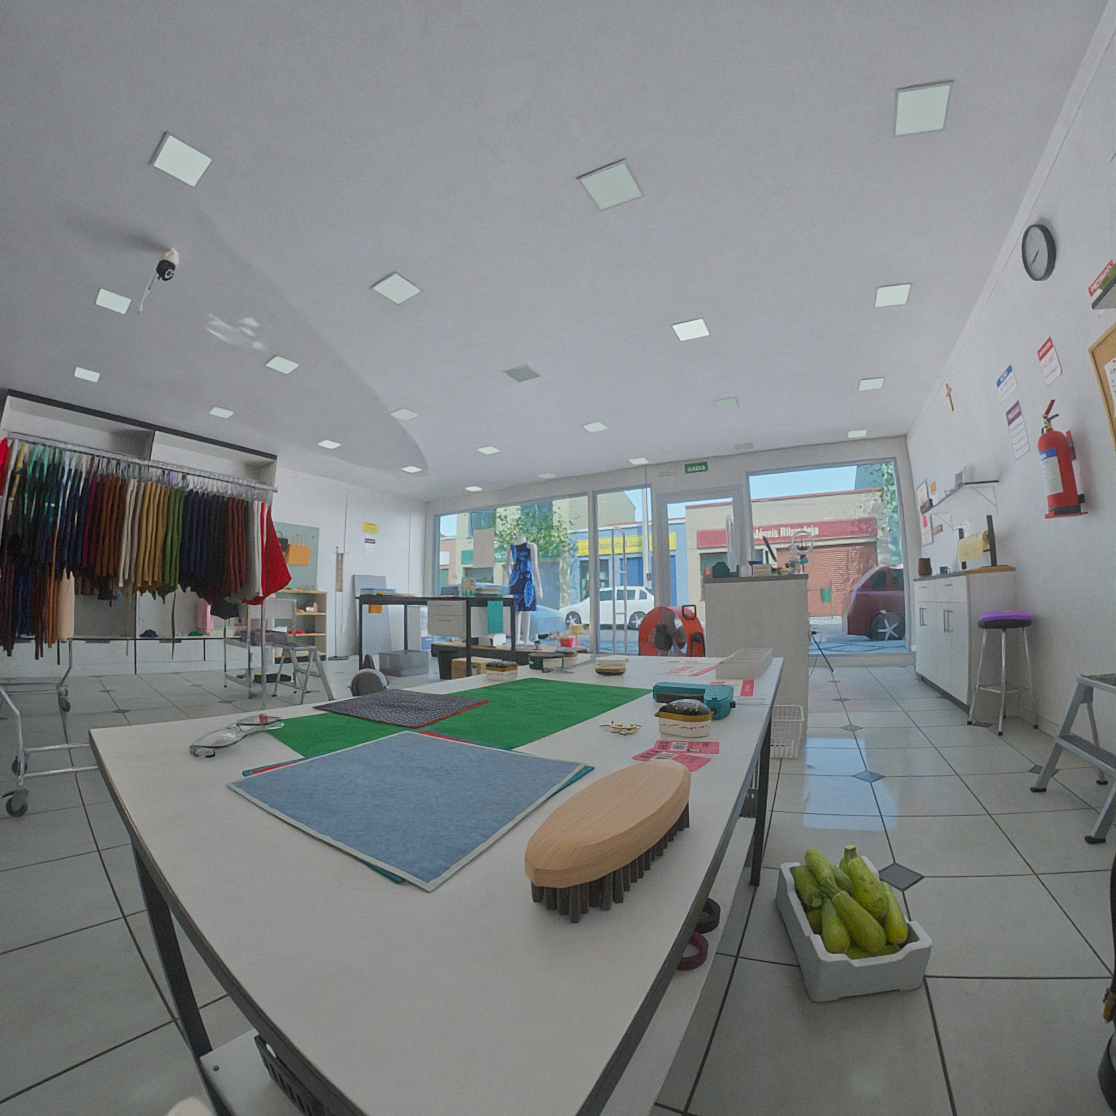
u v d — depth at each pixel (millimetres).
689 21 855
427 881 205
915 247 1668
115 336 2098
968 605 2106
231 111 997
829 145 1236
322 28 801
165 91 830
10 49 481
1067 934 473
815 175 1399
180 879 163
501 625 4209
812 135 1209
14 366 2017
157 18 602
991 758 1438
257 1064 296
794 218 1668
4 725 1400
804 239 1792
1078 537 1325
